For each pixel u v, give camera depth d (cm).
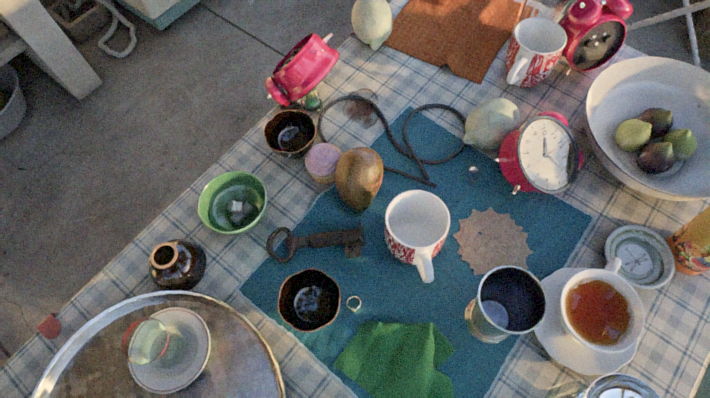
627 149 70.1
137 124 170.9
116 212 154.2
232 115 171.1
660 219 66.5
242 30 191.8
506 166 65.5
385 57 82.8
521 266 63.7
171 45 189.0
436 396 56.7
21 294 142.1
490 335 57.5
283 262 65.0
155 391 56.4
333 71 81.7
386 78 80.5
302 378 58.4
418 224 66.8
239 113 171.4
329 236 64.4
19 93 169.4
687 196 59.8
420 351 57.2
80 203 156.3
